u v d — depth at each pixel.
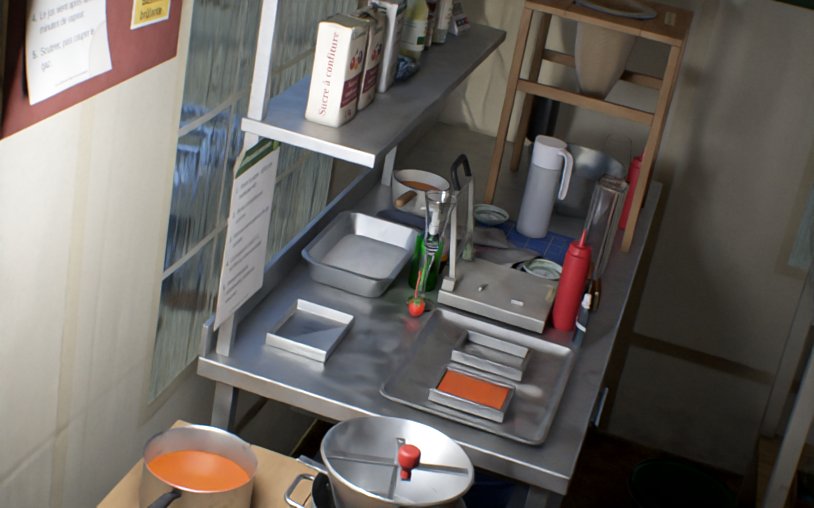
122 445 2.432
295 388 2.277
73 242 2.011
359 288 2.648
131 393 2.408
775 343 3.926
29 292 1.915
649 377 4.072
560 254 3.056
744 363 3.975
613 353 4.077
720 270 3.904
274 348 2.392
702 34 3.701
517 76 3.095
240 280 2.280
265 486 2.157
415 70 2.587
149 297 2.367
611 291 2.924
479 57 2.821
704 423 4.074
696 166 3.826
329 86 2.184
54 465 2.150
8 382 1.922
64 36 1.758
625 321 4.033
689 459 4.111
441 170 3.440
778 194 3.784
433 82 2.572
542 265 2.938
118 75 1.961
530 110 3.477
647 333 4.029
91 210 2.049
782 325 3.902
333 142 2.138
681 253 3.922
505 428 2.284
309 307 2.541
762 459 3.680
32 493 2.104
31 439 2.050
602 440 4.117
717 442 4.077
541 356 2.564
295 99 2.307
